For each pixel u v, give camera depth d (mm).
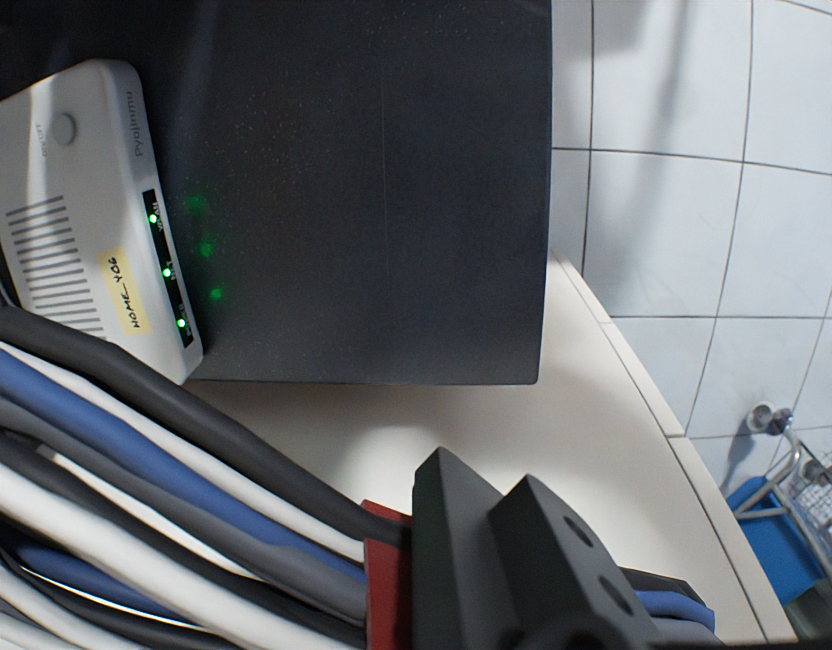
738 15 567
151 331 232
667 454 277
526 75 195
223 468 56
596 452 286
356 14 188
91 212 204
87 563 54
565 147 704
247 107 210
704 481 252
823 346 806
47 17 187
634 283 793
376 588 53
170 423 55
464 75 198
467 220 228
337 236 237
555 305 506
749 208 708
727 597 177
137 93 196
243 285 253
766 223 715
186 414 55
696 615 71
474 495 58
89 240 211
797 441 735
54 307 232
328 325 260
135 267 216
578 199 739
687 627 63
